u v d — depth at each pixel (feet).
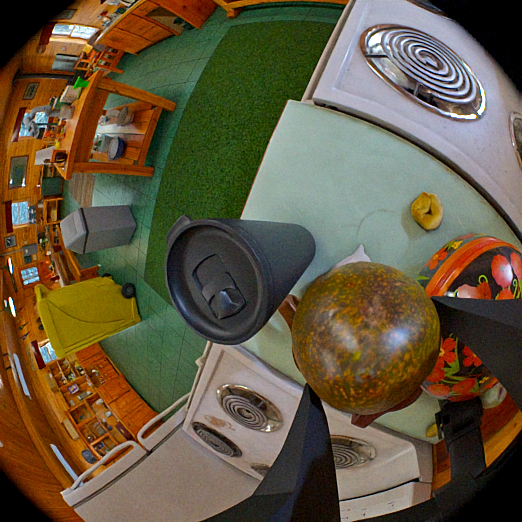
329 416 1.049
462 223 0.523
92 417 8.412
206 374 1.479
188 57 3.759
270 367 1.205
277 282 0.366
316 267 0.921
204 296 0.440
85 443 6.287
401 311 0.168
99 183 7.612
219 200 4.497
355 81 0.555
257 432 1.449
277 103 3.260
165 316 6.718
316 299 0.232
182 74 4.045
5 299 8.224
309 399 0.236
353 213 0.782
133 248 6.798
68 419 6.910
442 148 0.458
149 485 1.287
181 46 3.705
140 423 9.831
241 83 3.424
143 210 6.013
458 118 0.344
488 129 0.244
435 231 0.609
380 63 0.464
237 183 4.180
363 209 0.756
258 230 0.400
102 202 7.666
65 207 12.598
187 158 4.653
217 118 3.969
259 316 0.371
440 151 0.471
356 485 0.852
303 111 0.745
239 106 3.641
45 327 3.815
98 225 5.022
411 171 0.601
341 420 0.990
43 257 14.226
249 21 2.533
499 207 0.356
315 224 0.876
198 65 3.726
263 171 0.925
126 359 10.767
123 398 10.862
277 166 0.886
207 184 4.549
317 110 0.714
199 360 1.569
